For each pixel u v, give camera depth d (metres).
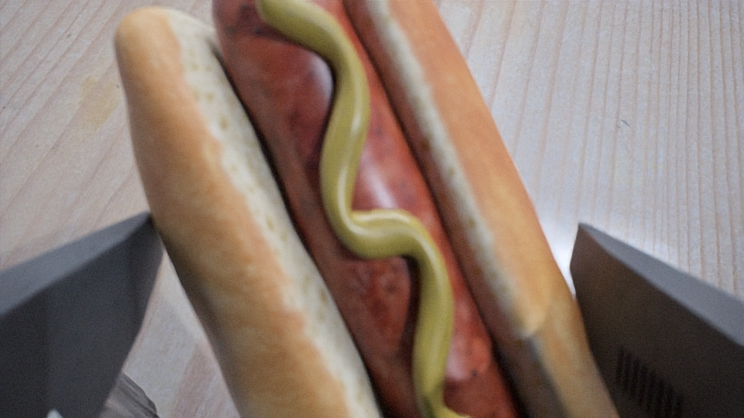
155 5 0.445
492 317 0.102
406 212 0.096
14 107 0.397
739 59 0.401
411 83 0.098
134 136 0.100
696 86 0.390
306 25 0.089
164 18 0.096
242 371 0.099
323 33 0.090
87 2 0.449
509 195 0.102
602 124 0.376
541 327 0.098
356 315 0.099
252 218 0.092
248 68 0.096
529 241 0.102
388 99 0.103
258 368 0.096
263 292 0.092
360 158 0.091
